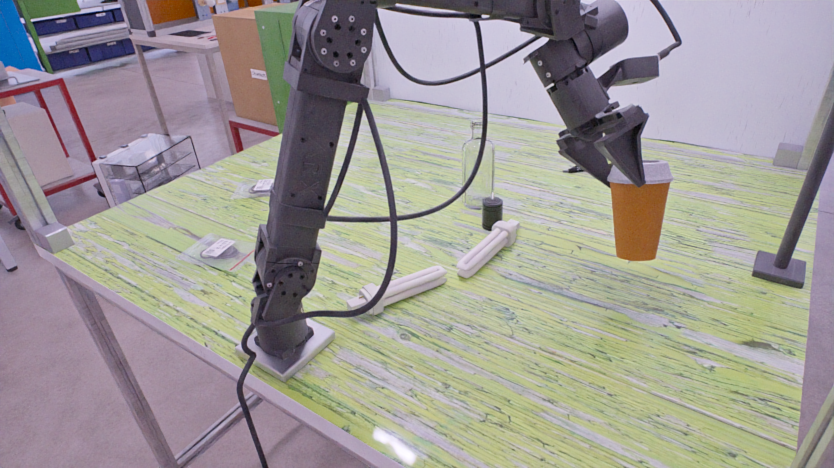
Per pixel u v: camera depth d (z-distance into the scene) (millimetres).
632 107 554
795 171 990
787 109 997
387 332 670
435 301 718
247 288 769
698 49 1040
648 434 520
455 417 551
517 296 717
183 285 785
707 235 820
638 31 1080
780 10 934
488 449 515
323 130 519
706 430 520
